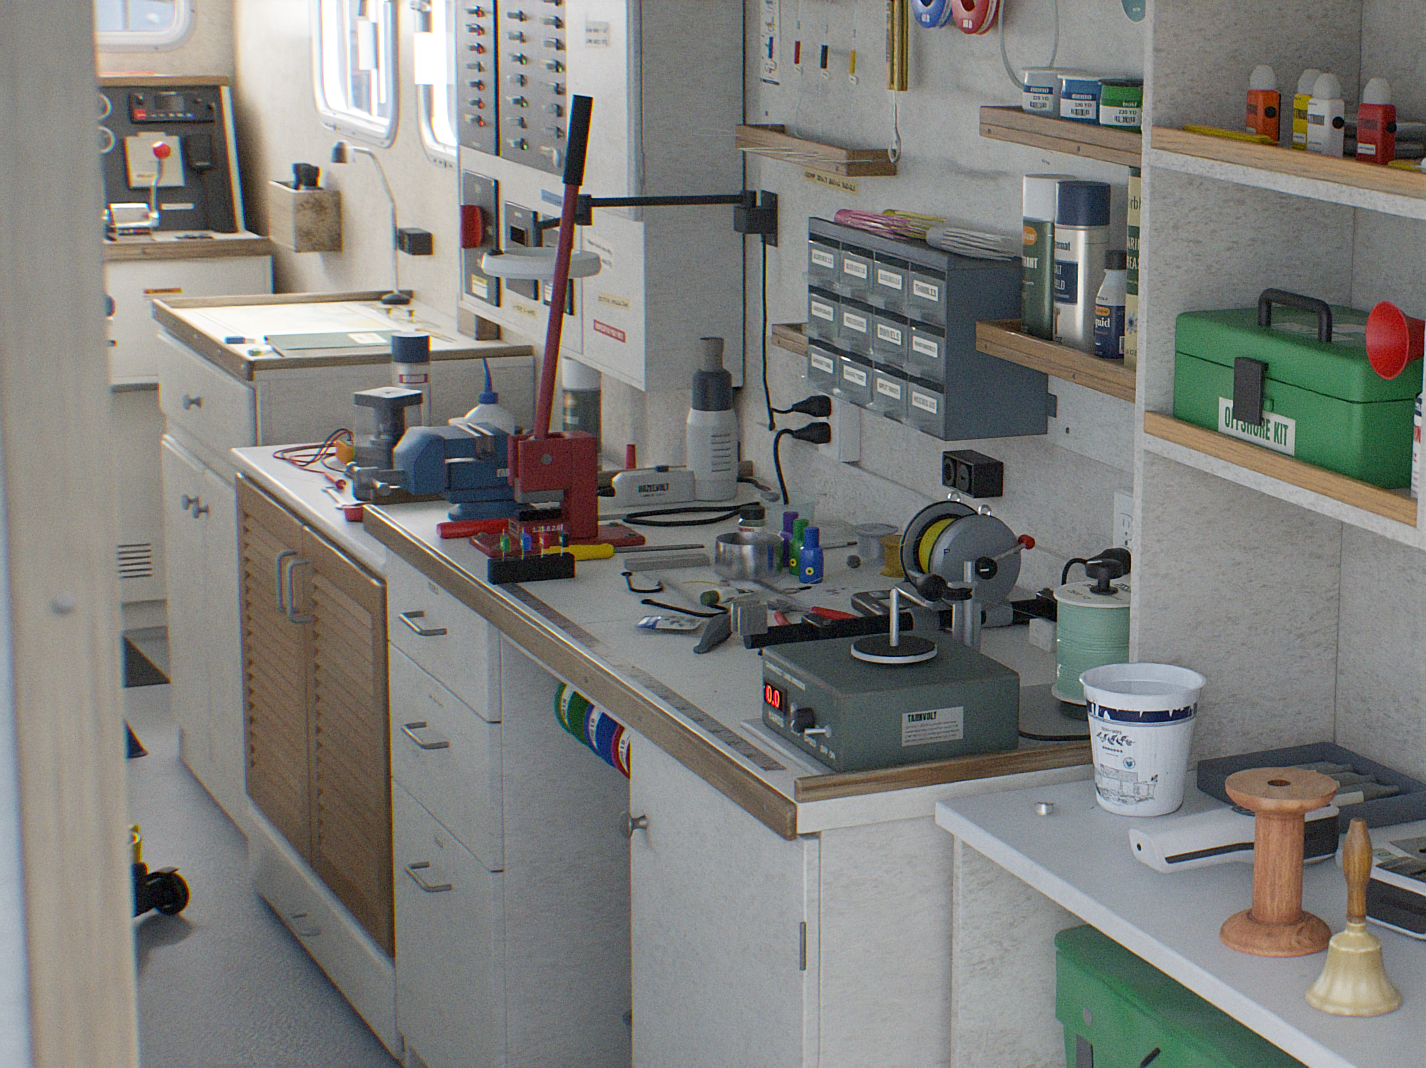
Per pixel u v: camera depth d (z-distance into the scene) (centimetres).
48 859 135.9
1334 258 321.3
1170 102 307.7
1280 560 324.8
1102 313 353.8
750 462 470.0
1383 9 314.2
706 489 450.3
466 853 416.6
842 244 399.9
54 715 134.9
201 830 577.4
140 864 522.7
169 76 729.1
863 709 315.0
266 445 541.6
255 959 511.7
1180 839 284.5
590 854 413.9
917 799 315.1
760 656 364.7
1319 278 320.8
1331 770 318.2
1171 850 284.0
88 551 134.4
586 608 385.0
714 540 425.8
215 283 707.2
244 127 748.1
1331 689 331.4
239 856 563.4
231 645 564.6
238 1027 482.1
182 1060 468.3
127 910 138.2
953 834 307.8
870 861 314.7
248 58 739.3
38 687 134.4
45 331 131.8
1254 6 310.7
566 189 411.0
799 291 450.2
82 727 135.7
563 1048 417.1
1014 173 386.8
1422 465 269.3
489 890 408.4
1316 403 288.8
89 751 136.0
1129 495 362.5
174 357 589.3
